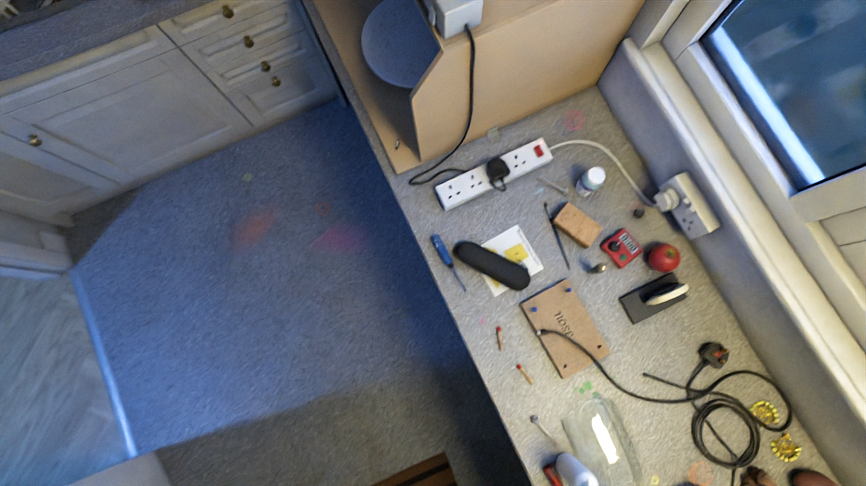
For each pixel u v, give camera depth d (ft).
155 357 6.523
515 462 6.180
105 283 6.734
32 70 4.200
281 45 5.376
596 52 3.344
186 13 4.488
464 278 3.658
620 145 3.844
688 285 3.617
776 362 3.359
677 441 3.404
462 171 3.788
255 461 6.240
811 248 2.832
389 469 6.191
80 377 6.491
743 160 3.015
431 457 6.188
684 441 3.403
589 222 3.623
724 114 2.993
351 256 6.747
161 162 6.386
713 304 3.586
